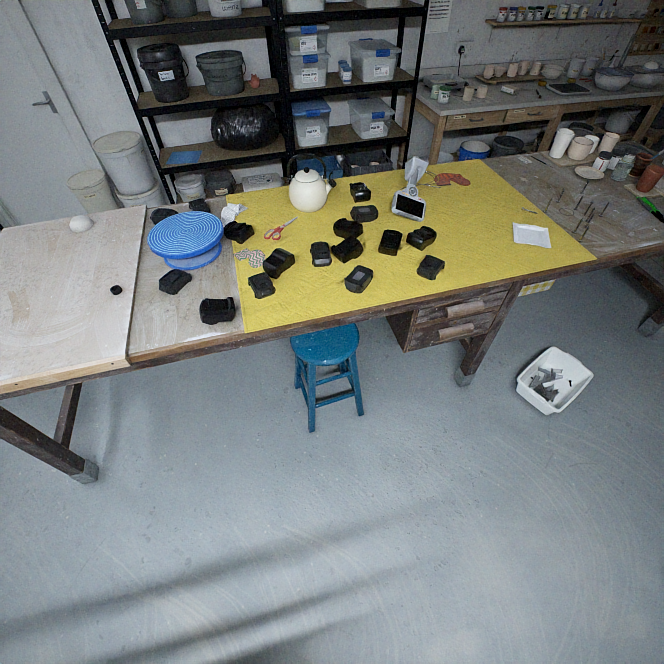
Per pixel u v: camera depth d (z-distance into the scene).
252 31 2.555
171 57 2.249
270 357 2.236
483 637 1.348
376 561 1.523
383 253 1.431
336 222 1.509
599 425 1.909
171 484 1.741
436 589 1.453
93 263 1.413
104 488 1.729
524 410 1.976
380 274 1.370
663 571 1.467
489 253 1.446
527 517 1.623
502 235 1.526
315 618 1.397
